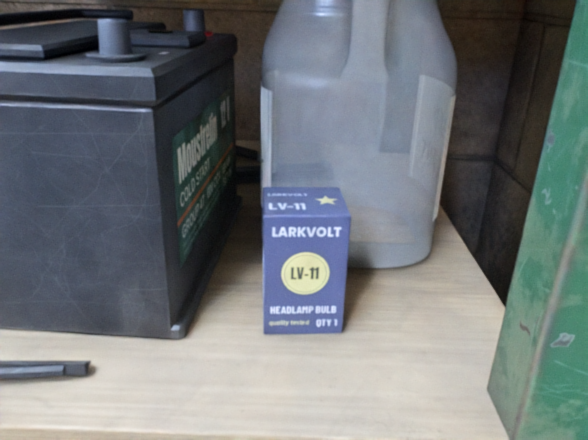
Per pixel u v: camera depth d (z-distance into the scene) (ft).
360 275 1.357
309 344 1.086
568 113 0.712
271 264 1.039
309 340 1.099
